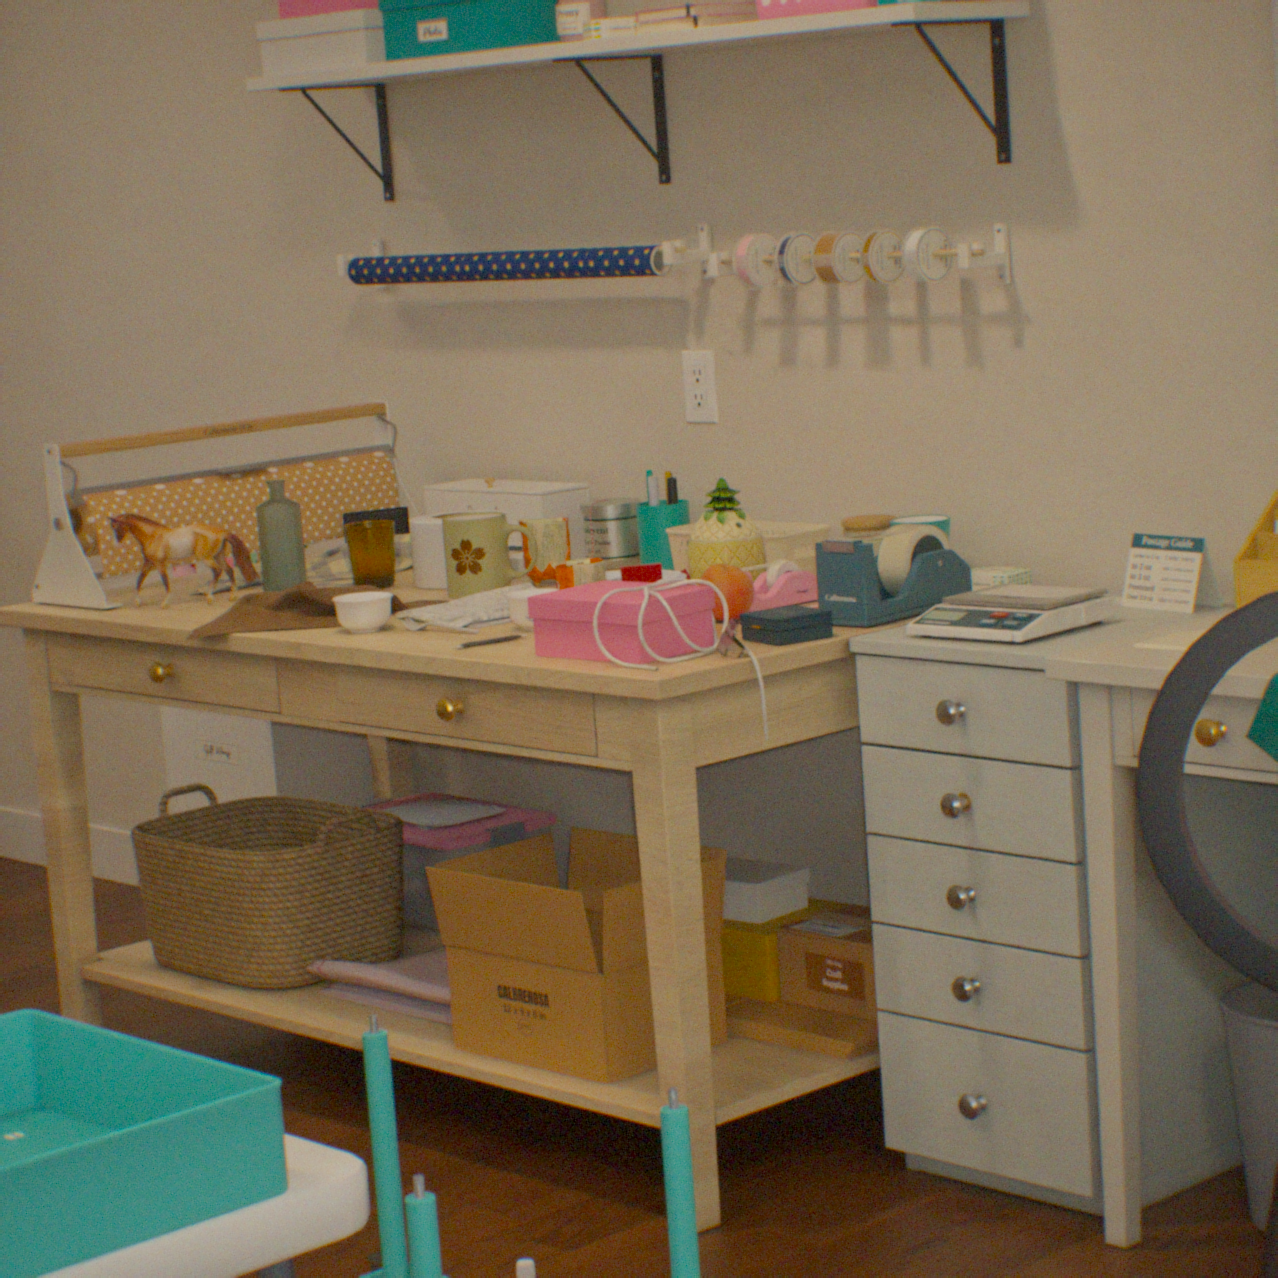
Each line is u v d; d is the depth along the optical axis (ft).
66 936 16.763
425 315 17.749
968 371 14.848
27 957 19.103
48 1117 7.321
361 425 18.338
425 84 17.434
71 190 20.183
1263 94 13.385
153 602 16.380
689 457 16.343
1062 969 12.989
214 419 19.414
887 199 15.053
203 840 17.043
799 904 15.177
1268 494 13.692
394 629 14.795
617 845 14.896
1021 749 12.967
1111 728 12.474
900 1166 14.072
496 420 17.436
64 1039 7.296
